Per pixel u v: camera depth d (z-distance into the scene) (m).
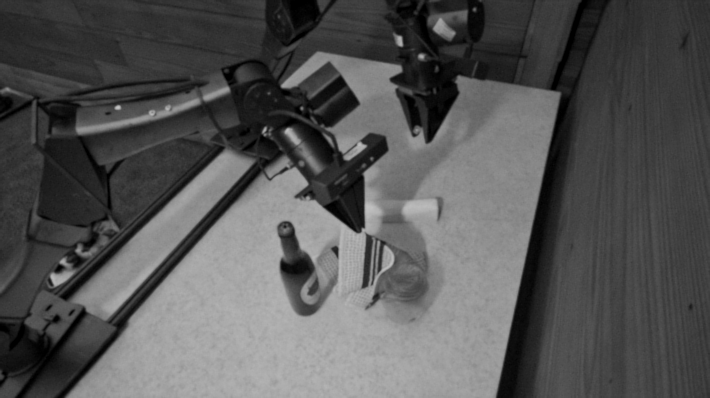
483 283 0.724
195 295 0.742
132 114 0.458
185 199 0.920
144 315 0.720
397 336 0.665
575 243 0.621
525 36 1.255
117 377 0.646
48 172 0.437
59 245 0.506
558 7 1.116
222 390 0.622
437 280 0.734
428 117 0.651
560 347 0.542
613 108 0.634
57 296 0.728
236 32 1.668
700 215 0.275
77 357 0.646
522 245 0.777
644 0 0.664
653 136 0.409
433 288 0.723
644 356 0.301
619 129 0.562
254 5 1.538
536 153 0.958
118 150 0.462
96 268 0.790
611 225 0.466
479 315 0.682
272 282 0.752
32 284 0.528
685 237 0.285
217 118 0.487
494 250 0.772
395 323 0.681
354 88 1.208
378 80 1.232
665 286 0.291
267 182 0.943
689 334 0.245
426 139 0.686
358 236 0.638
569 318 0.531
